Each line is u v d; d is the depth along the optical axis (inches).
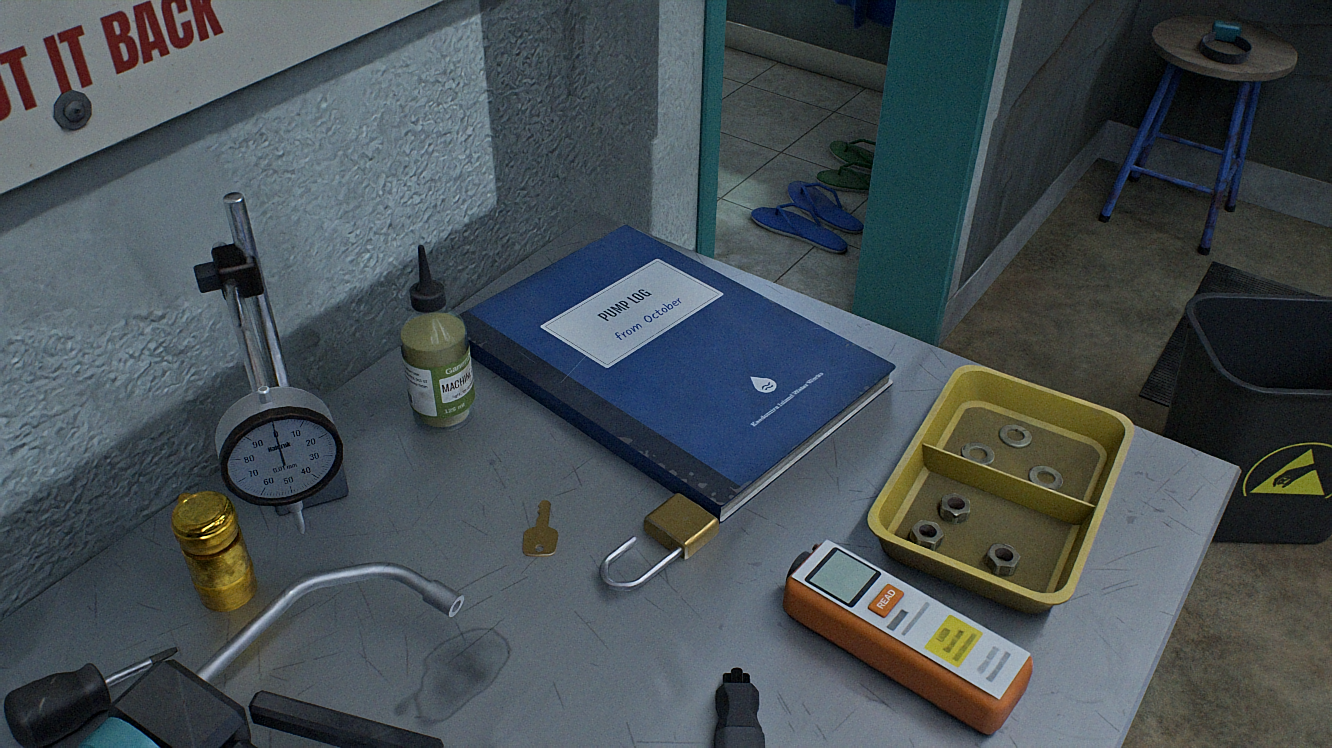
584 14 38.82
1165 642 28.05
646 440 32.24
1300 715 67.74
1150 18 110.97
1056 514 30.86
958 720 26.14
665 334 36.07
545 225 41.62
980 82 78.76
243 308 25.75
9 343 25.76
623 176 44.77
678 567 29.55
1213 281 103.05
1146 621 28.45
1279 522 76.53
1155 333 97.11
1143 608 28.77
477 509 31.02
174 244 28.50
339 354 35.08
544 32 37.42
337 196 32.52
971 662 25.66
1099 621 28.42
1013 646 26.03
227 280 26.55
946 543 30.16
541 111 38.88
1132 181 117.16
